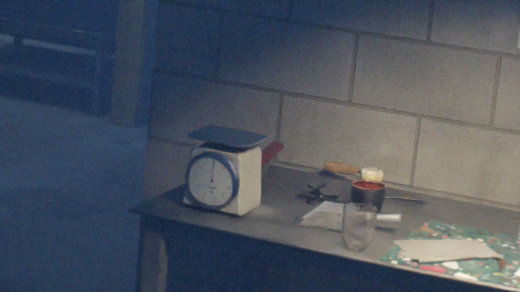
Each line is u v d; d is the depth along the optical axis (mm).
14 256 5535
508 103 3907
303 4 4079
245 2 4137
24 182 6561
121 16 7805
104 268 5522
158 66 4249
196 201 3579
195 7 4191
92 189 6577
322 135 4095
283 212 3656
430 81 3975
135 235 5975
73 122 7811
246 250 3480
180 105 4236
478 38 3919
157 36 4241
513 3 3878
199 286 4270
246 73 4156
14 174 6673
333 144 4087
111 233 5965
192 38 4203
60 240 5796
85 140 7453
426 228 3631
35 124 7671
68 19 8032
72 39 8896
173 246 4287
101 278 5405
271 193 3820
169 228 3545
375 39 4017
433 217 3748
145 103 7928
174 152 4257
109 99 8470
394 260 3346
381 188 3615
